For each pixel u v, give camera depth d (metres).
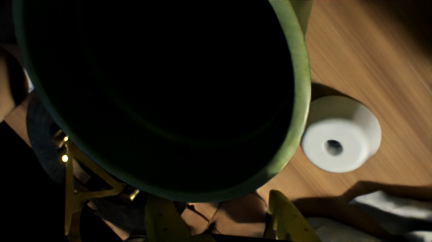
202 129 0.206
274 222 0.208
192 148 0.200
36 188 0.670
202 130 0.205
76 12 0.188
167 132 0.206
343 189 0.288
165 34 0.235
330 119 0.245
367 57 0.234
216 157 0.190
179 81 0.228
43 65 0.183
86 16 0.192
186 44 0.243
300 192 0.304
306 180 0.296
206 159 0.192
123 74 0.212
